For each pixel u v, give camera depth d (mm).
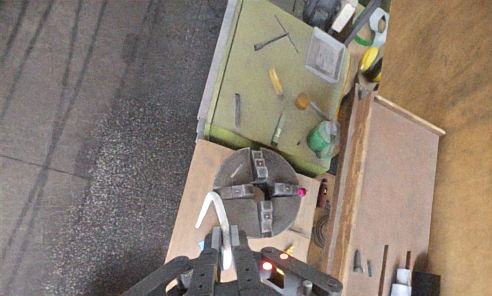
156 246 1334
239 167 579
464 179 359
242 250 148
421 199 388
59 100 1227
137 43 1379
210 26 1542
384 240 354
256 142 677
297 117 727
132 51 1367
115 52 1335
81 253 1211
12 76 1167
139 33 1387
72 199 1215
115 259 1261
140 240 1308
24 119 1171
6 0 1182
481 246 317
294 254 743
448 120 407
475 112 367
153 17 1422
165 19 1445
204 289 109
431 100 451
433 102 446
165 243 1351
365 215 345
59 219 1190
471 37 404
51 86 1220
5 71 1160
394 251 360
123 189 1298
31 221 1151
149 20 1412
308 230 767
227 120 648
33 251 1145
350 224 324
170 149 1399
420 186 390
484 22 388
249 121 670
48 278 1157
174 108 1424
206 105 640
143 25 1398
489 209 319
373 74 938
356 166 342
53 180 1193
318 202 1449
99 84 1296
